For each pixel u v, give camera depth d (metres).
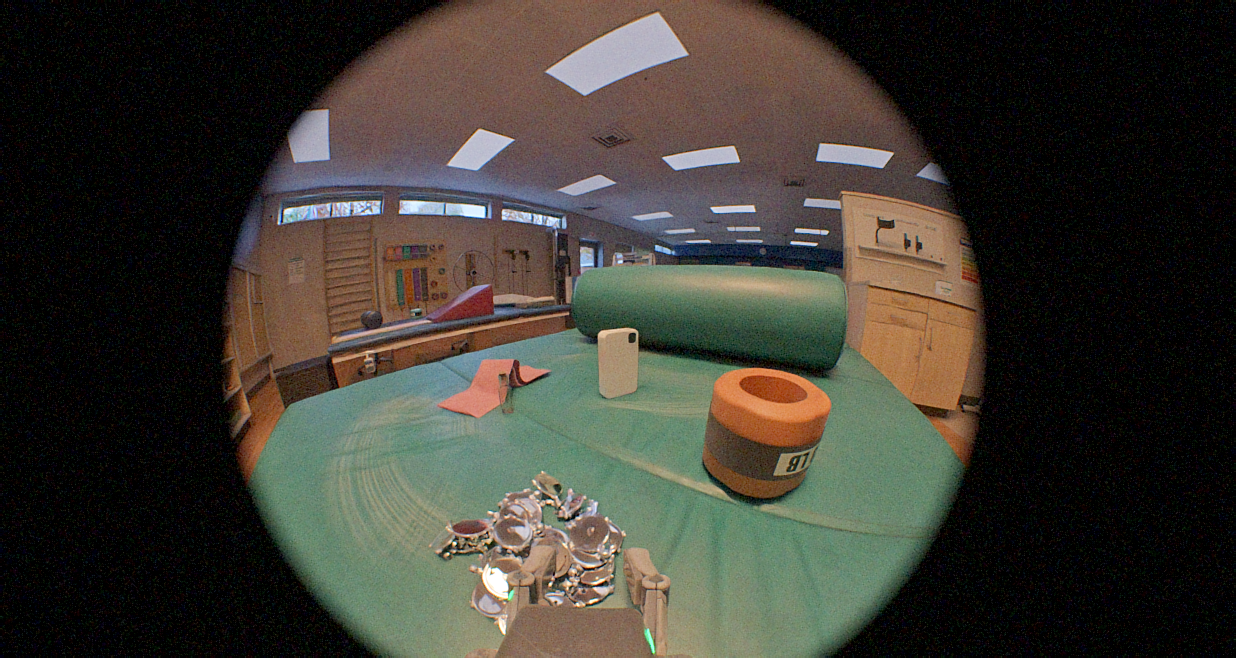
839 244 6.441
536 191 4.641
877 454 0.184
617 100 1.878
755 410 0.174
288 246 1.599
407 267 3.463
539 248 5.812
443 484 0.205
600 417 0.356
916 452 0.150
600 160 3.411
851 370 0.470
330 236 2.198
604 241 7.761
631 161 3.440
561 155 3.168
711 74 1.286
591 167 3.672
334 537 0.097
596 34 0.937
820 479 0.184
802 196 3.634
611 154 3.203
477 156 2.773
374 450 0.233
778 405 0.169
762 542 0.137
